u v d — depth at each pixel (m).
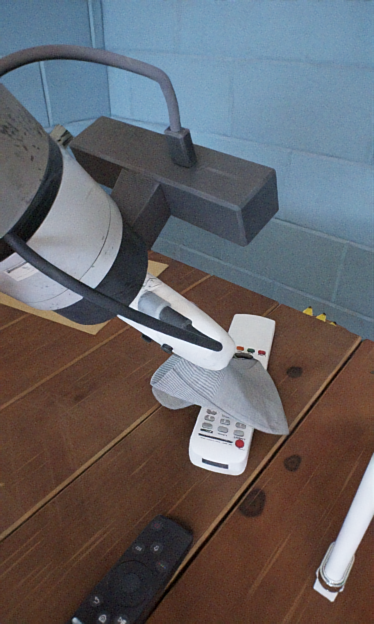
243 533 0.326
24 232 0.141
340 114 0.974
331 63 0.941
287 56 0.993
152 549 0.299
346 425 0.414
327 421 0.418
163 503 0.345
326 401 0.440
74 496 0.350
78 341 0.518
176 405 0.426
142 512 0.339
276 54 1.007
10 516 0.335
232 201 0.180
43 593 0.290
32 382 0.459
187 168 0.200
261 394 0.391
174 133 0.188
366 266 1.099
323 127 1.013
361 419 0.420
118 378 0.465
